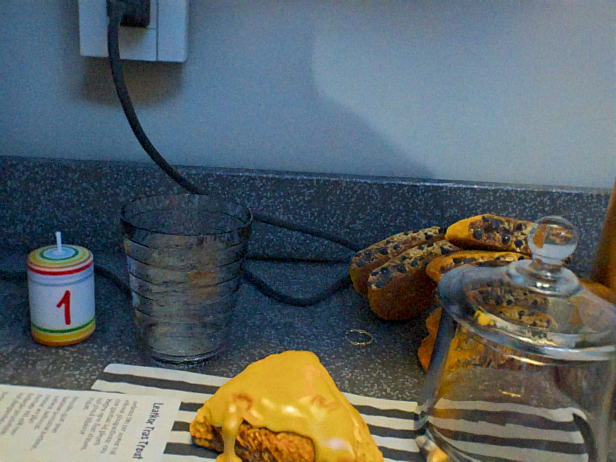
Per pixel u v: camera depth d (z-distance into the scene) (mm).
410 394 409
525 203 588
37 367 402
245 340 453
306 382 346
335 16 530
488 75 560
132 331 451
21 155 547
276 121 557
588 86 572
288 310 499
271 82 545
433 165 585
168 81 537
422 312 504
